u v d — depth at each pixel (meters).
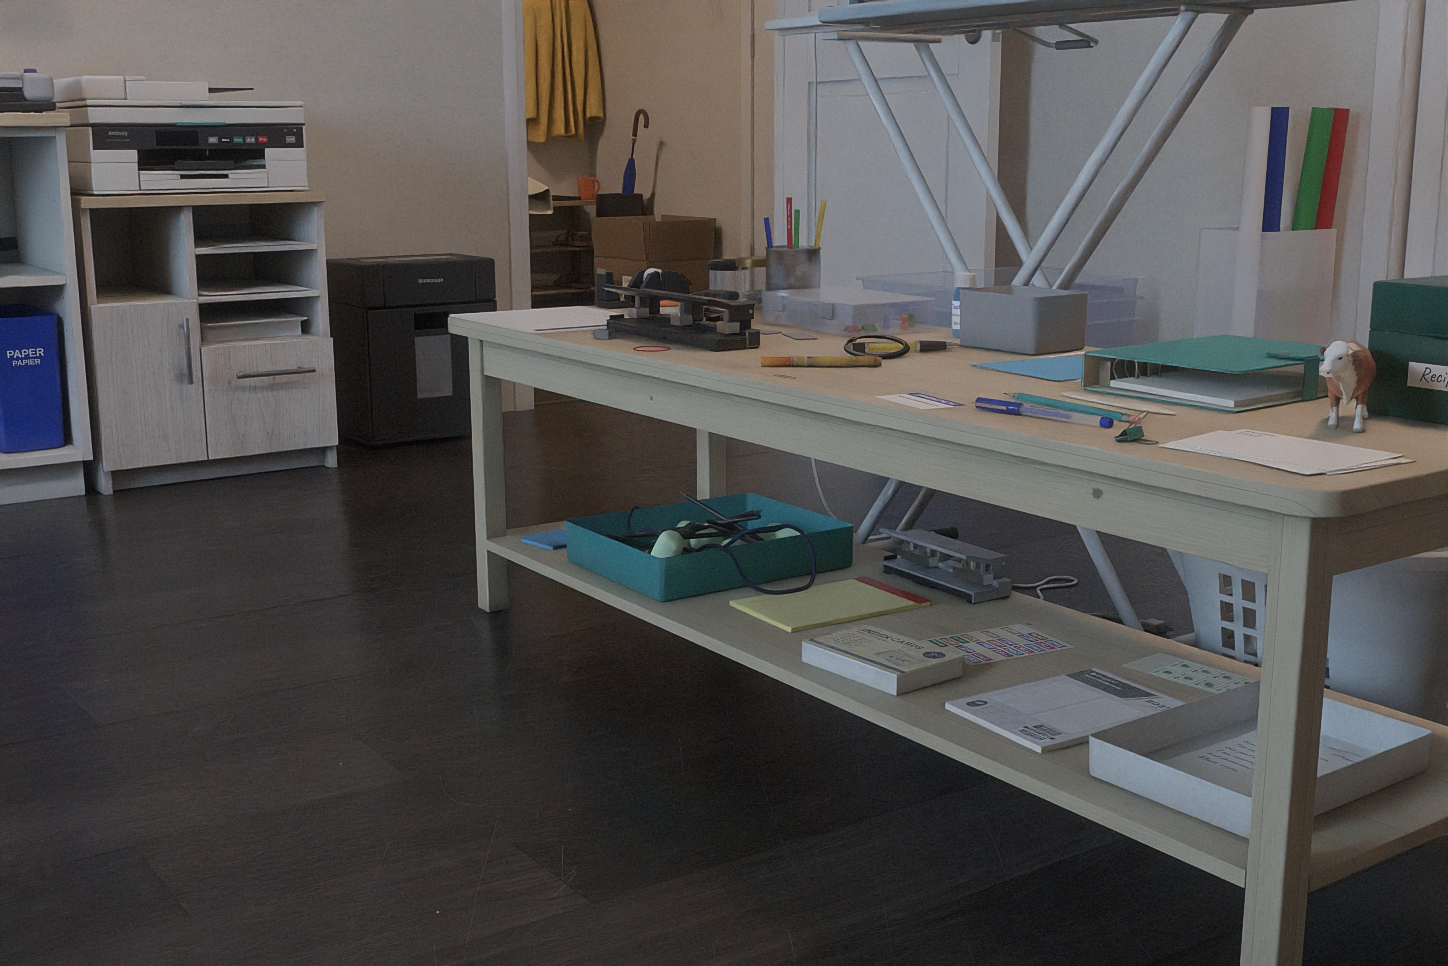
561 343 2.080
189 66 3.654
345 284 3.728
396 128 3.960
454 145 4.055
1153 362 1.579
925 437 1.575
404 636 2.336
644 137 6.823
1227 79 3.531
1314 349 1.655
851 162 4.376
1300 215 3.265
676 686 2.117
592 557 2.210
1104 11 2.165
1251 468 1.259
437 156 4.034
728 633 1.943
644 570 2.094
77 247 3.208
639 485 3.349
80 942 1.445
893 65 4.175
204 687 2.120
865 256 4.372
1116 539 2.883
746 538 2.222
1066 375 1.740
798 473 3.462
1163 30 3.656
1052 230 2.271
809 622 1.965
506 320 2.295
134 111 3.181
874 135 4.279
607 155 7.087
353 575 2.664
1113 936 1.448
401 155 3.980
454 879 1.566
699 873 1.577
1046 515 1.452
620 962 1.406
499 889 1.545
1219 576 2.002
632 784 1.796
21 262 3.479
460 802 1.748
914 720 1.650
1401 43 3.170
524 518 3.061
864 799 1.752
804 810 1.724
